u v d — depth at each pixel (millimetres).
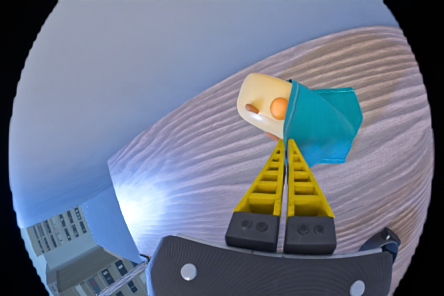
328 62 185
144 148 398
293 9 224
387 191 161
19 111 86
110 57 189
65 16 67
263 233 56
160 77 326
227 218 313
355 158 189
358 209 193
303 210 67
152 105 445
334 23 277
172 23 192
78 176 749
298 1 200
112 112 356
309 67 201
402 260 118
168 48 245
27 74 64
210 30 241
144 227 476
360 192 189
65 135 295
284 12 232
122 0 111
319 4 205
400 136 138
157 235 446
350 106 176
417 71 71
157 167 384
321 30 313
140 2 129
